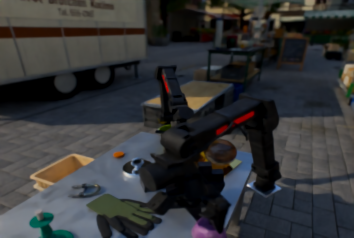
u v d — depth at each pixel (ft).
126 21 13.374
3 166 5.823
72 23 10.445
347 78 11.951
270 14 19.810
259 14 17.471
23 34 8.758
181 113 3.101
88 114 9.359
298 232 4.007
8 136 7.418
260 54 22.127
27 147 6.756
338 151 6.696
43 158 6.189
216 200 1.608
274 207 4.559
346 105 10.789
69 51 10.632
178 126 1.645
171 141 1.542
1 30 8.119
